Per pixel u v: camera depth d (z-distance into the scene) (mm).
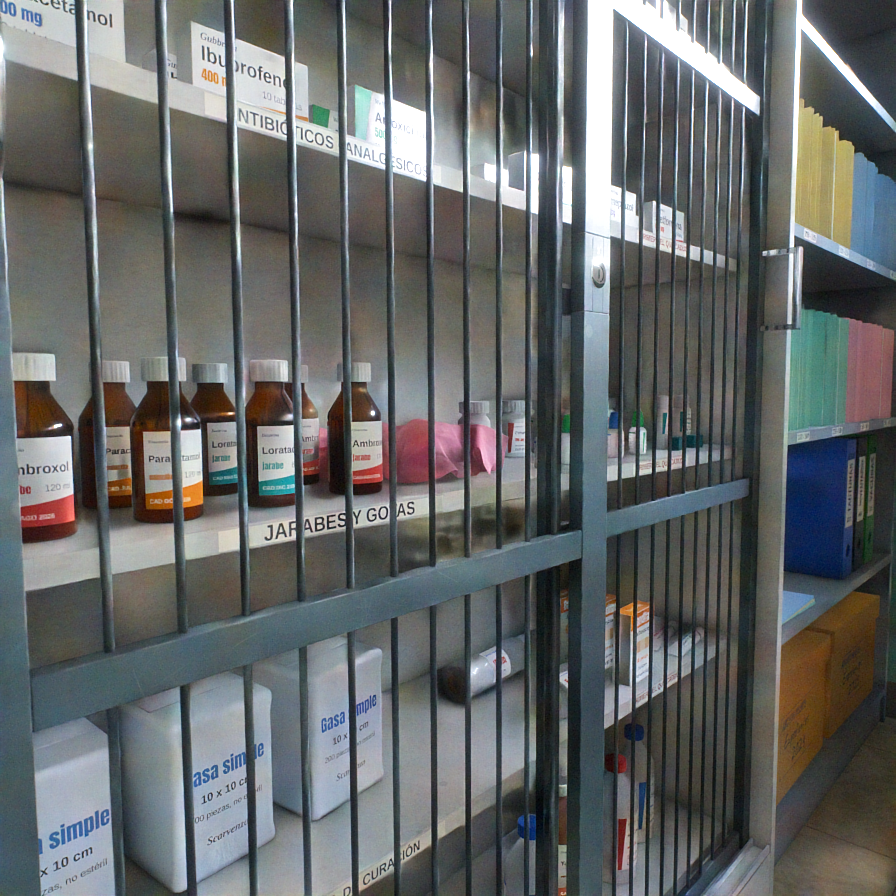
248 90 573
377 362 998
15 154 584
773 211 1185
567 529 777
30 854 386
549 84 745
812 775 1502
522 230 877
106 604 417
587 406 766
